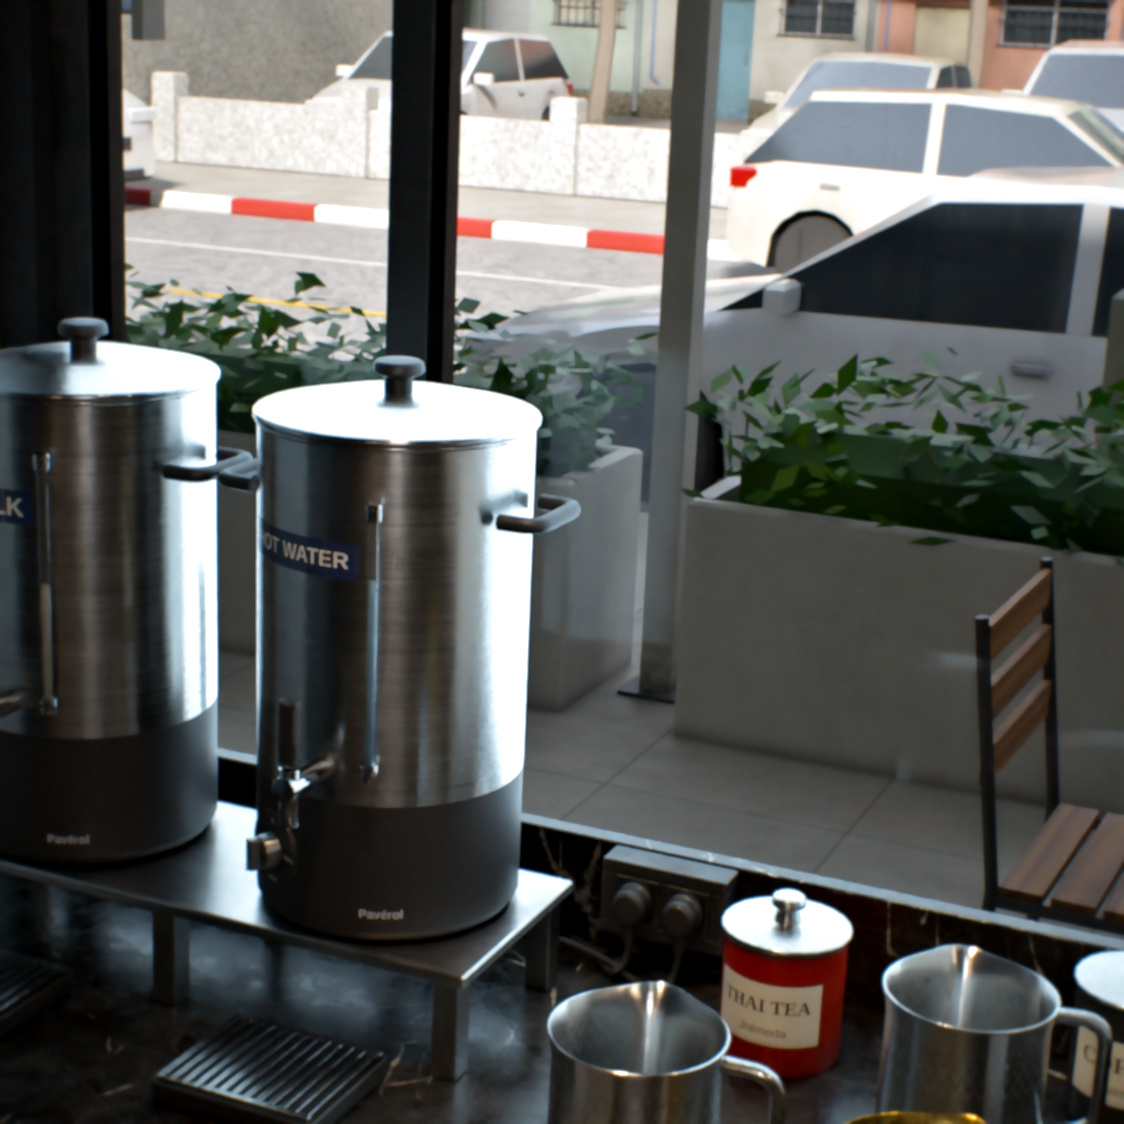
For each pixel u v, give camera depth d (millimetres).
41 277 2084
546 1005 1833
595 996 1539
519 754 1756
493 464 1634
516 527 1629
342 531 1618
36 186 2056
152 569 1784
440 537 1623
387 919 1701
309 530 1631
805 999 1704
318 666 1656
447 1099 1670
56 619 1767
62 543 1748
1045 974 1771
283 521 1648
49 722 1792
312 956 1907
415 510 1611
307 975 1870
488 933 1742
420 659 1645
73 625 1769
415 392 1700
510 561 1677
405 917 1703
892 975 1598
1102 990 1644
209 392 1815
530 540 1718
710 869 1870
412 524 1613
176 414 1768
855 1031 1811
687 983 1886
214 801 1927
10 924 1945
